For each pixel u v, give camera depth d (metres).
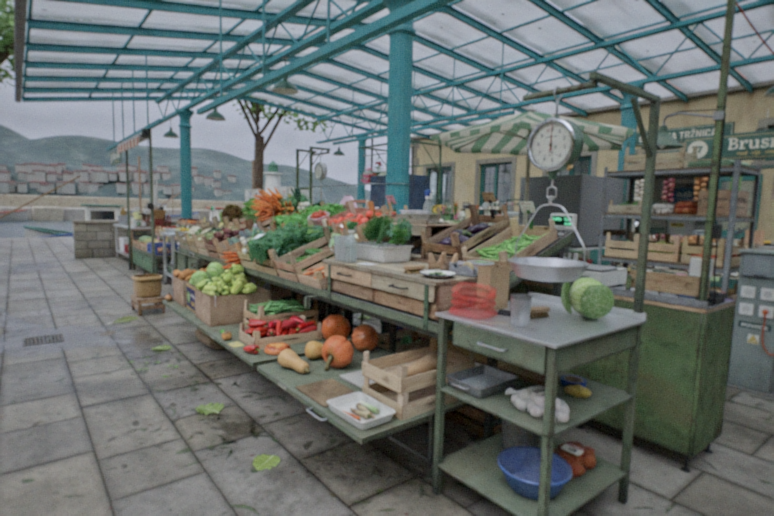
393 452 2.525
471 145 6.147
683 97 9.429
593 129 4.424
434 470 2.155
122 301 6.187
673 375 2.405
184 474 2.270
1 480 2.184
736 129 8.955
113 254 11.097
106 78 8.807
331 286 2.893
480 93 10.446
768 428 2.929
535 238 2.740
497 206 11.667
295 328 3.342
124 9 5.687
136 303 5.738
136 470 2.294
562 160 1.738
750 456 2.579
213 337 3.376
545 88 9.969
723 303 2.431
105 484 2.174
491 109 8.901
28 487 2.137
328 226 3.795
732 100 8.985
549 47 7.918
